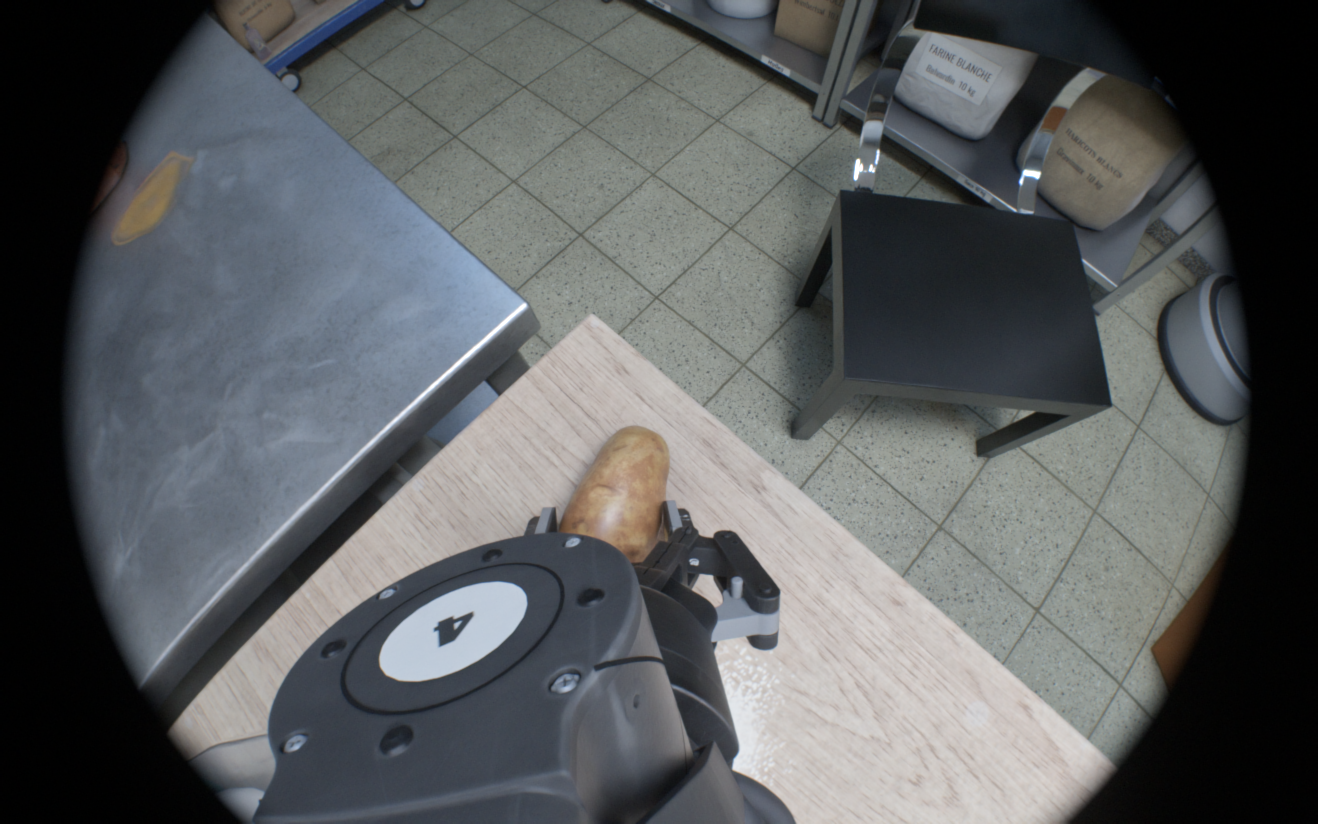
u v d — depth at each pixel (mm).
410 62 1742
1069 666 1036
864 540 1153
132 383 343
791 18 1472
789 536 316
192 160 419
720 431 339
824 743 276
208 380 341
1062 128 1149
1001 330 881
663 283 1391
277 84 448
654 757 68
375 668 70
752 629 197
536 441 340
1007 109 1441
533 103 1637
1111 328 1315
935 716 278
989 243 943
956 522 1158
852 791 266
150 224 395
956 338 877
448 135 1602
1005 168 1359
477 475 334
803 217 1453
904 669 288
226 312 360
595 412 346
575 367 358
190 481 316
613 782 60
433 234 375
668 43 1723
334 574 314
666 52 1706
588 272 1409
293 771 52
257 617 817
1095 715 993
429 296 357
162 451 323
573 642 67
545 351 1332
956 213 968
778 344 1321
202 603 289
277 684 291
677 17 1774
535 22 1790
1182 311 1223
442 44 1769
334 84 1725
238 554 299
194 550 300
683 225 1453
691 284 1388
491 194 1511
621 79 1664
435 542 320
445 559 101
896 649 292
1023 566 1118
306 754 55
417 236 375
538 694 58
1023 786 260
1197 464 1175
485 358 357
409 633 77
